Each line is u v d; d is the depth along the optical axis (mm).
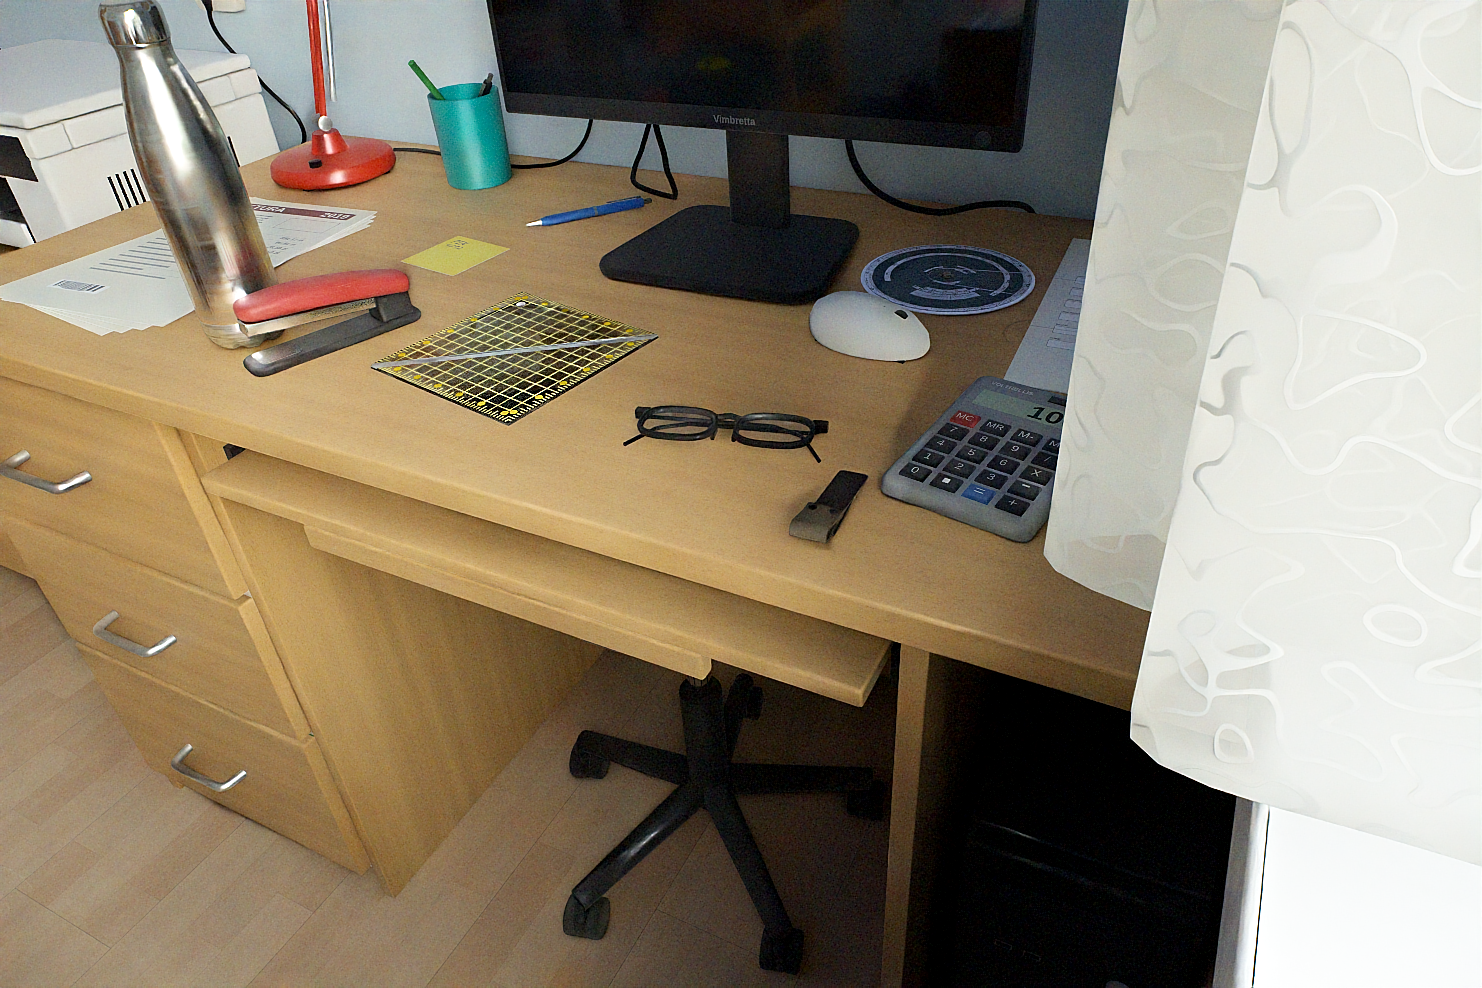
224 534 915
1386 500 596
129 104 729
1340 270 158
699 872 1250
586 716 1471
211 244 782
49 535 1061
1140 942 734
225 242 787
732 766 1241
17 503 1053
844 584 559
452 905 1230
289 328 873
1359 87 176
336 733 1082
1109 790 792
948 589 551
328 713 1064
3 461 1009
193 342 860
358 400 761
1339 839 289
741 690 1384
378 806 1172
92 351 855
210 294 804
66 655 1636
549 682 1453
